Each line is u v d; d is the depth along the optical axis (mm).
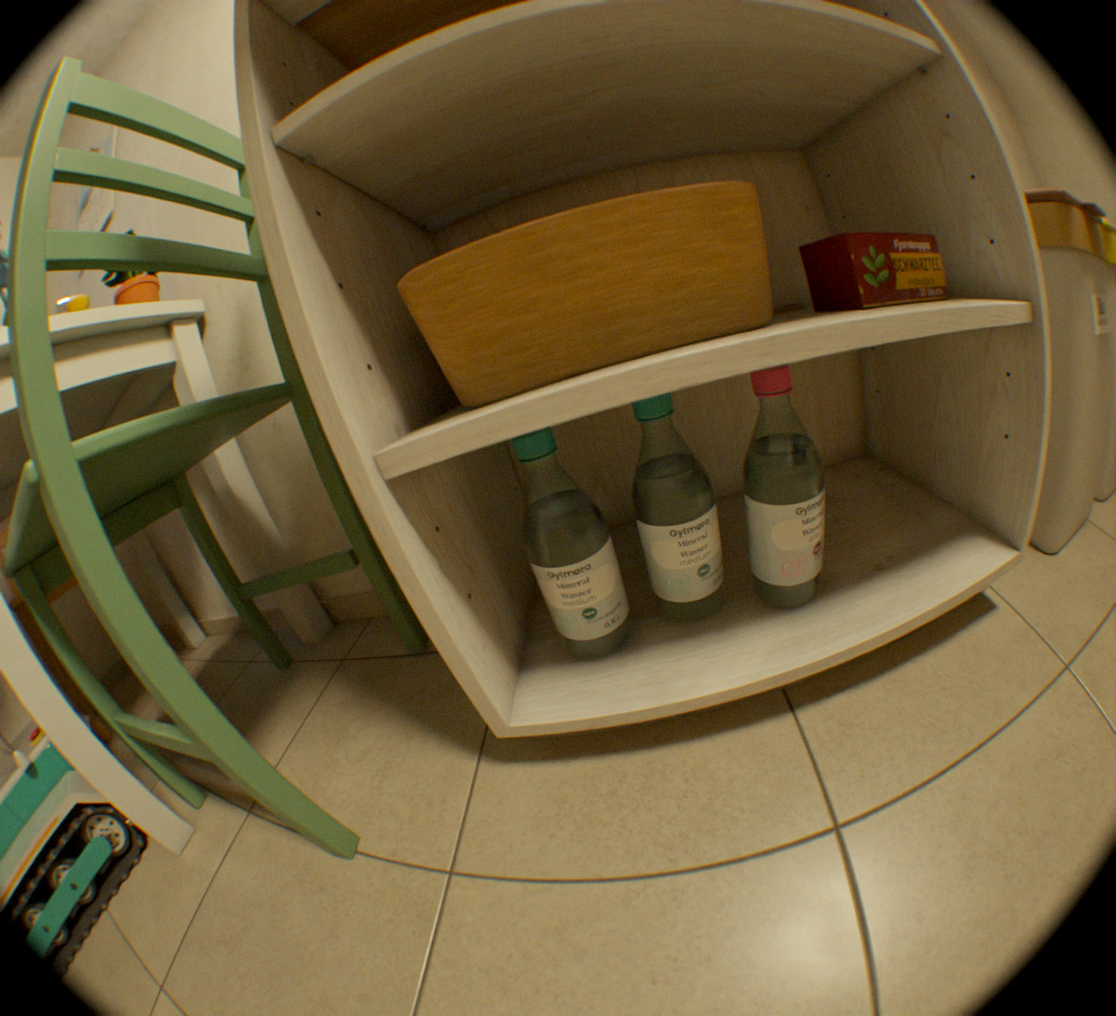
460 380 239
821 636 256
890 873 100
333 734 440
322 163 191
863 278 188
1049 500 180
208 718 190
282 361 412
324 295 199
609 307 210
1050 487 176
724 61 146
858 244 178
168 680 169
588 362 227
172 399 599
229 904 170
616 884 198
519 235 190
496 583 370
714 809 231
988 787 92
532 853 244
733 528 453
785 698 298
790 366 448
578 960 142
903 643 269
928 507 308
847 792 183
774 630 287
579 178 382
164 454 290
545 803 291
